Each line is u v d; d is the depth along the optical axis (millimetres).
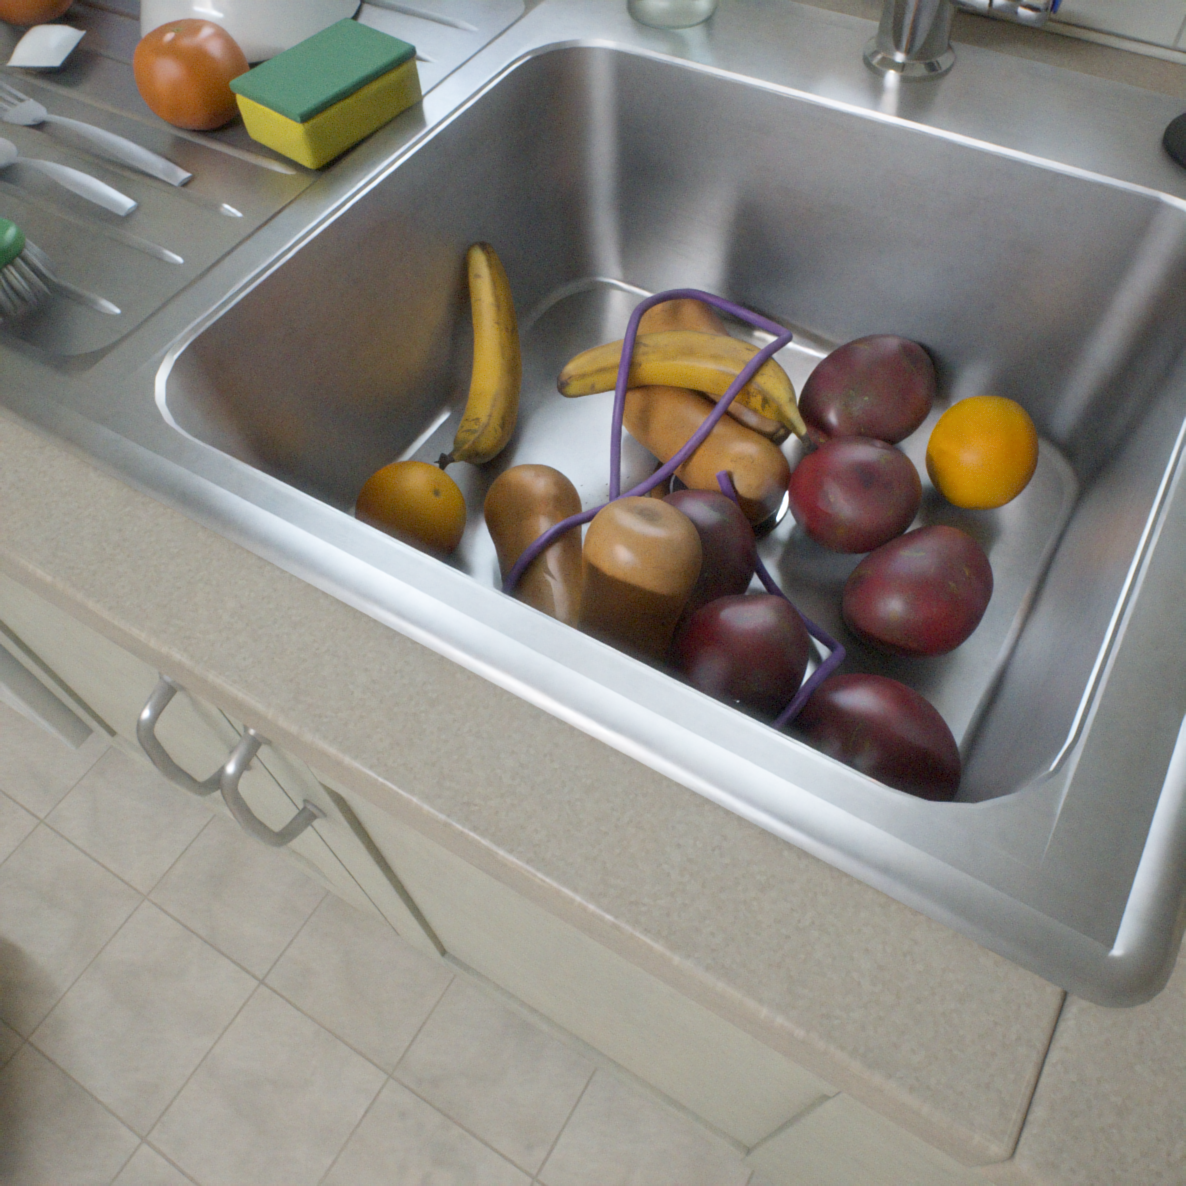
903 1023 285
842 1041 283
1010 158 523
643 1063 854
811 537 556
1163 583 364
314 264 514
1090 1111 270
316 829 792
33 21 642
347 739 343
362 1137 1075
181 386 464
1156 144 520
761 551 591
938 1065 278
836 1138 585
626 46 598
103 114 588
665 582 446
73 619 664
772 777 327
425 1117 1084
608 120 638
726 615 469
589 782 331
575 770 334
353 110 537
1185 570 367
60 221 528
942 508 604
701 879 311
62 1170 1066
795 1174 810
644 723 338
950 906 300
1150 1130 267
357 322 560
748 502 561
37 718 1159
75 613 407
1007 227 550
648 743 334
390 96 552
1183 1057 277
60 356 465
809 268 638
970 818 317
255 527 393
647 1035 725
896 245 594
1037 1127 269
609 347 584
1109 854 308
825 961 296
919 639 499
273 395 525
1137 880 303
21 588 686
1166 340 524
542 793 329
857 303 637
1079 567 478
